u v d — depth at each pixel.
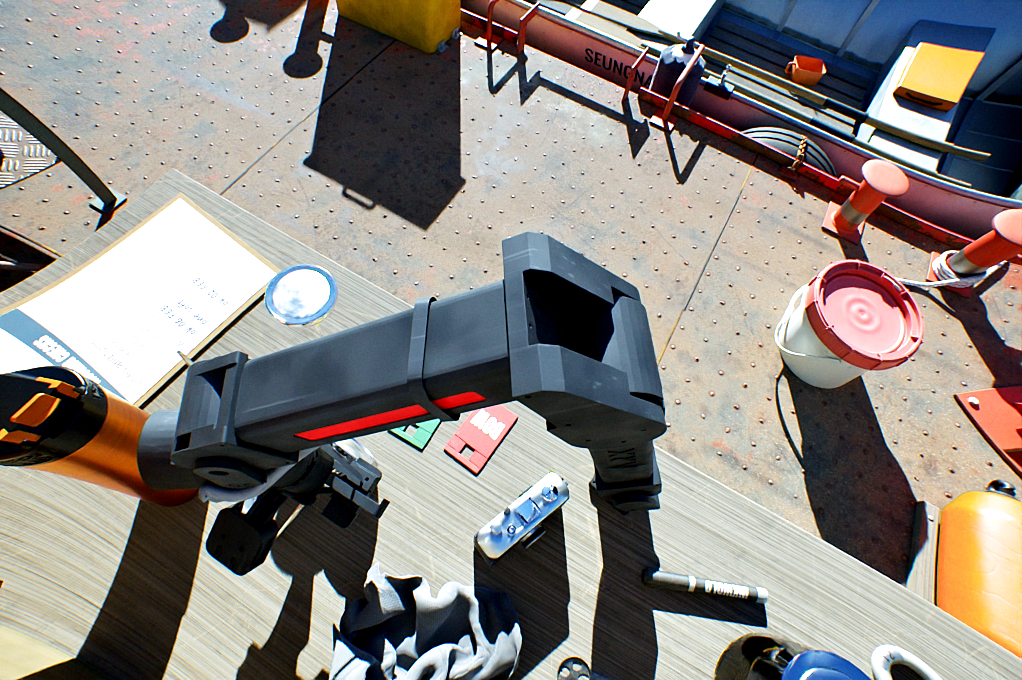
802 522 1.439
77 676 0.509
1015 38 3.039
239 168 1.852
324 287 0.595
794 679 0.456
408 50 2.205
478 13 2.873
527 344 0.247
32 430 0.382
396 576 0.580
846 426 1.580
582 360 0.257
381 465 0.633
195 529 0.583
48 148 1.523
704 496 0.646
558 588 0.587
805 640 0.579
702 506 0.640
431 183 1.886
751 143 2.062
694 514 0.635
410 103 2.061
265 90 2.039
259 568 0.571
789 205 1.972
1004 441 1.585
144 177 1.802
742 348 1.676
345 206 1.810
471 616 0.547
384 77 2.119
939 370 1.696
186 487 0.406
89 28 2.112
